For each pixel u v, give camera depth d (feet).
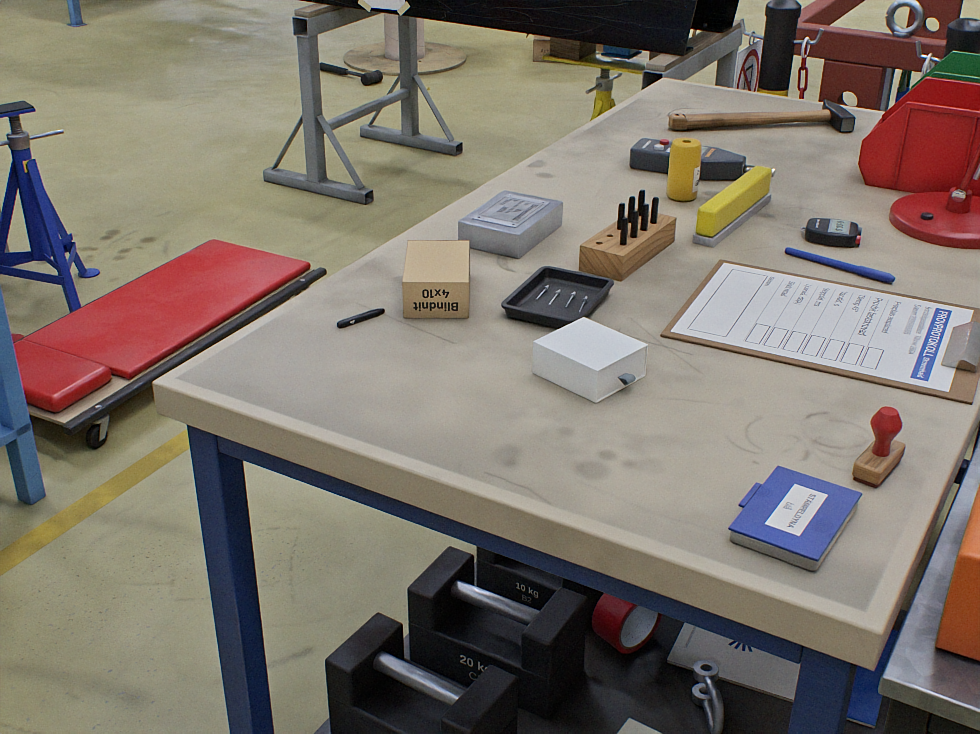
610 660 5.684
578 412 3.851
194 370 4.074
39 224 10.135
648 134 6.362
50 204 10.329
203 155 13.897
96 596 7.032
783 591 3.079
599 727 5.311
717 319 4.416
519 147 14.240
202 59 17.632
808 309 4.495
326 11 12.120
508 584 5.999
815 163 5.975
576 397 3.935
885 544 3.255
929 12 9.831
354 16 12.538
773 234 5.166
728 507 3.400
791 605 3.048
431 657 5.564
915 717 3.042
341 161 13.754
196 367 4.093
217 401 3.894
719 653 5.705
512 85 16.562
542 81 16.749
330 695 5.113
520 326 4.382
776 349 4.213
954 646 3.036
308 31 11.942
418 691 5.144
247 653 4.589
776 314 4.456
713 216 4.972
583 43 11.570
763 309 4.492
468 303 4.403
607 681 5.562
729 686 5.540
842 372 4.073
